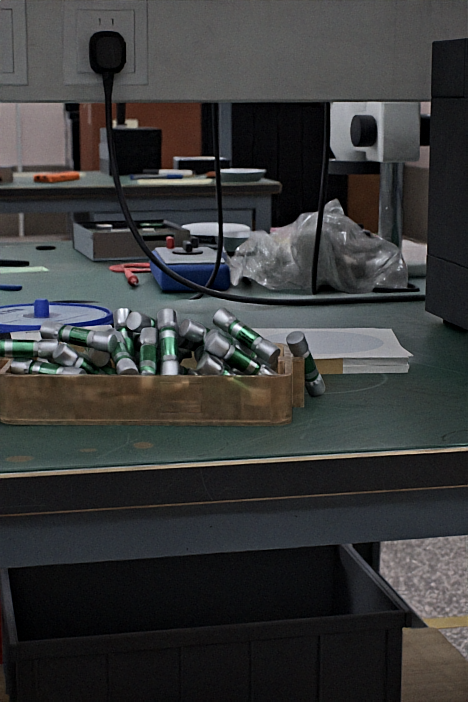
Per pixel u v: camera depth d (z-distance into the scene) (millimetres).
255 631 1671
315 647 1702
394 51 1424
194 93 1389
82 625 1949
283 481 814
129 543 828
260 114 8240
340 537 856
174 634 1650
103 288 1700
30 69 1350
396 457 826
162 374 900
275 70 1401
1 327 1201
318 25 1402
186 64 1381
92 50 1338
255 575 1990
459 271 1197
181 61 1380
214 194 3466
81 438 852
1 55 1338
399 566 2894
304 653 1700
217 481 805
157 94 1381
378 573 2381
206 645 1671
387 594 1774
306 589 2011
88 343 904
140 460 801
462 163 1180
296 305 1373
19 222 9383
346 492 824
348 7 1405
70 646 1625
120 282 1753
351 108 1875
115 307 1362
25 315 1265
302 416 908
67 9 1345
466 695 1863
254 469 809
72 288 1701
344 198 8450
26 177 3680
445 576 2834
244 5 1383
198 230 2107
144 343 914
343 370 1044
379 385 1002
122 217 3415
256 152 8276
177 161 3778
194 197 3456
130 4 1356
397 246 1802
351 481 823
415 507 863
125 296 1635
